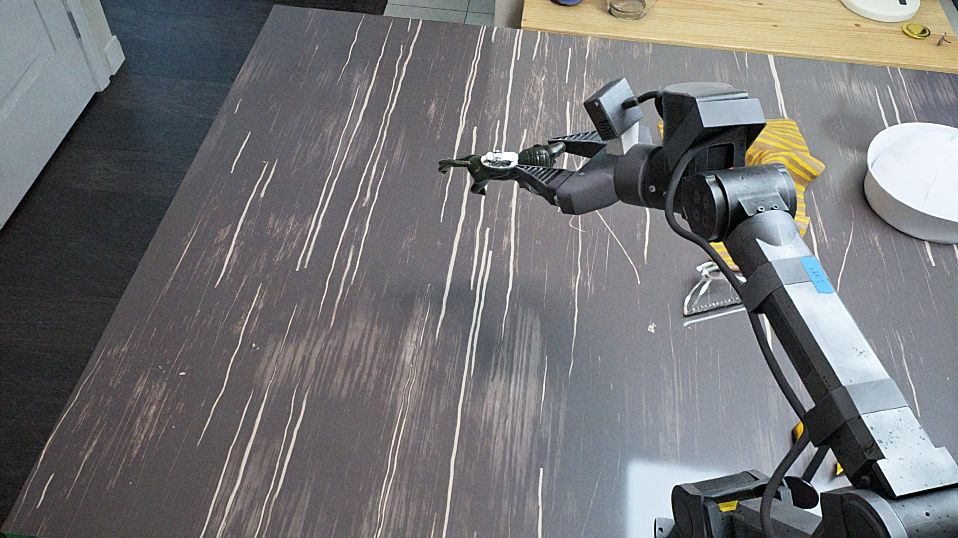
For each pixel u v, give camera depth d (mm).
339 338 1036
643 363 1028
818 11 1708
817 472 937
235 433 943
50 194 2385
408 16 3065
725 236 638
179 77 2770
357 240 1148
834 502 513
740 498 750
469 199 1210
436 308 1074
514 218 1187
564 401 987
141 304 1060
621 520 891
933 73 1464
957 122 1373
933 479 488
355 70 1408
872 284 1129
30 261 2216
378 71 1408
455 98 1367
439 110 1344
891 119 1372
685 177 676
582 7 1685
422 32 1490
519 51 1462
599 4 1695
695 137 660
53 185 2410
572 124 1333
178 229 1149
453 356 1025
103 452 922
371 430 952
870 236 1190
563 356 1031
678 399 995
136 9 3030
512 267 1125
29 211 2337
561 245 1156
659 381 1011
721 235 644
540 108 1357
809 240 1180
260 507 886
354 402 976
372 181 1228
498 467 927
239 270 1104
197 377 991
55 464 910
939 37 1660
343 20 1507
